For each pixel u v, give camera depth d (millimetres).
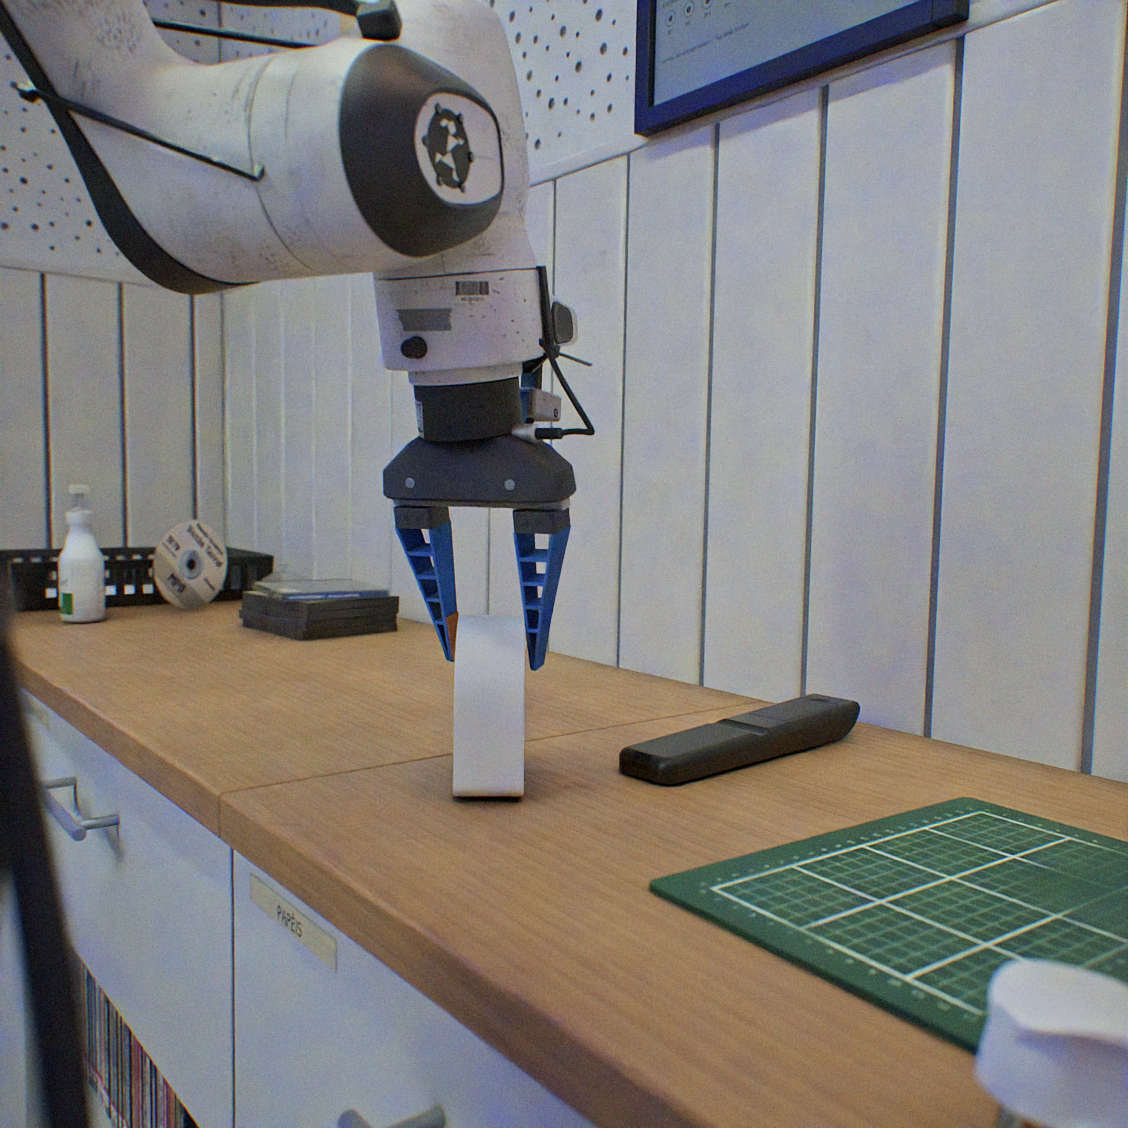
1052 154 687
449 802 592
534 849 519
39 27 423
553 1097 376
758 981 385
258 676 954
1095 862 505
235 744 712
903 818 566
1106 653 672
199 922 670
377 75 431
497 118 521
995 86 716
